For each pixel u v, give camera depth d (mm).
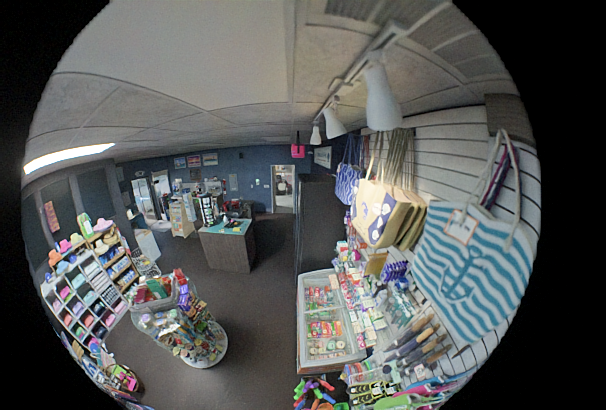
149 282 748
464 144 295
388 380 358
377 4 78
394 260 812
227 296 2300
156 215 5148
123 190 3377
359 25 154
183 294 978
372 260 920
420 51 150
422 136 555
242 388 823
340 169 1395
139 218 3752
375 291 835
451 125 343
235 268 2905
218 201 5616
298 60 337
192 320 1080
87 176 1154
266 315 1976
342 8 122
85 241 932
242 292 2426
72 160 610
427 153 539
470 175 292
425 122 508
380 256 906
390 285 796
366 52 234
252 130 1824
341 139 2006
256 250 3741
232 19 153
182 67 283
